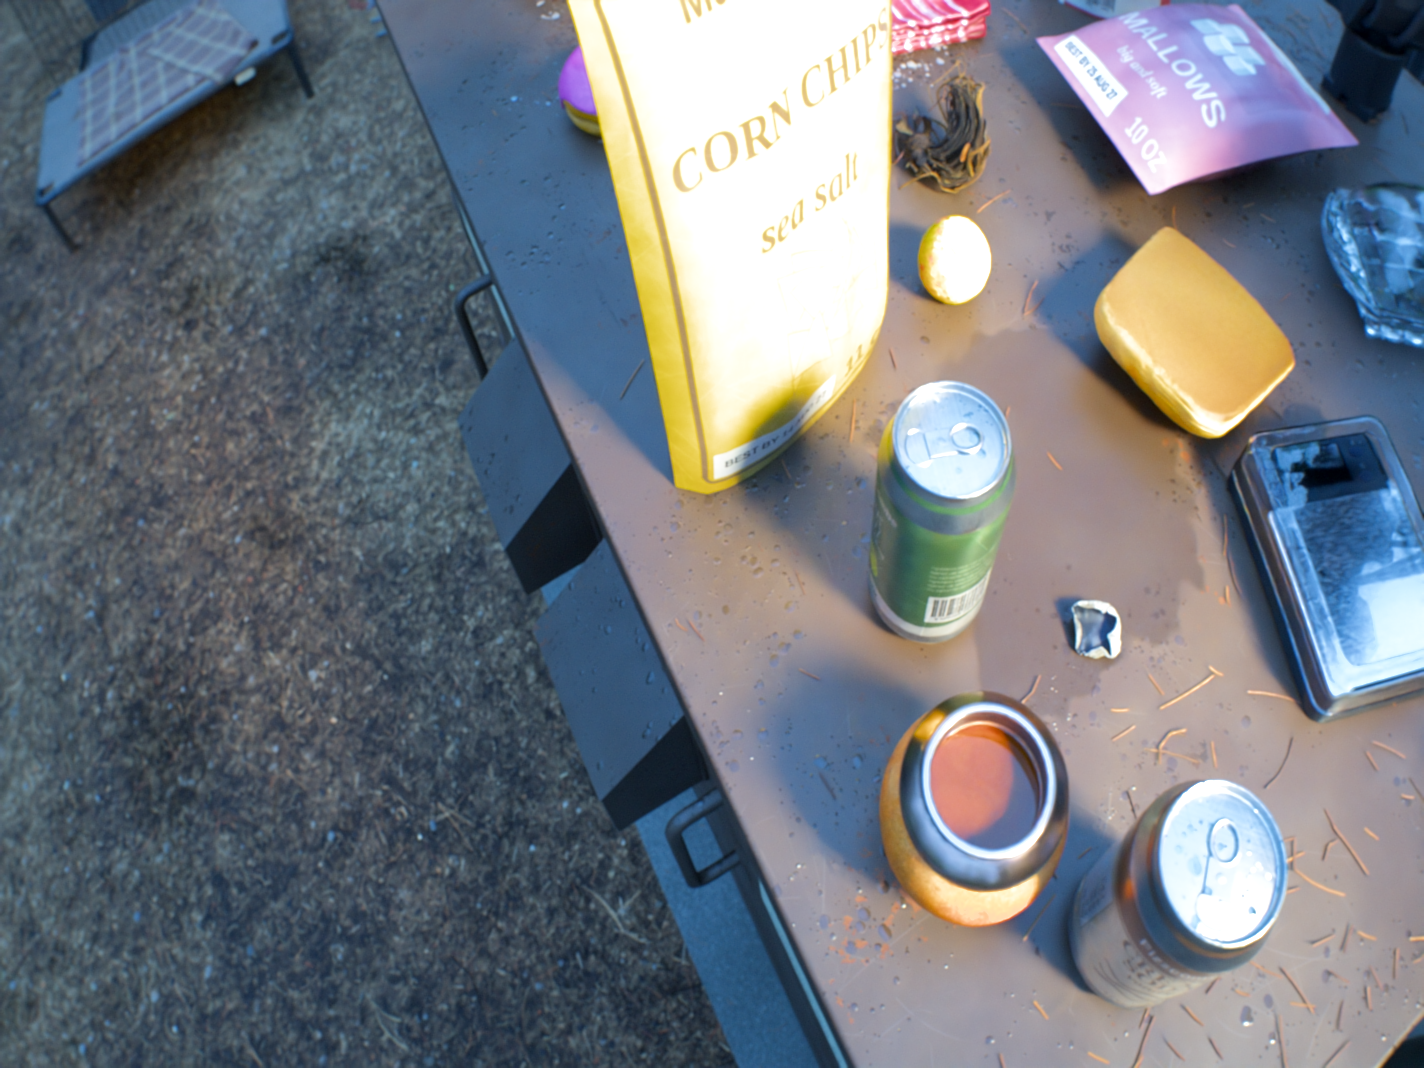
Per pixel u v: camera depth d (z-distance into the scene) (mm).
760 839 444
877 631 486
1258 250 577
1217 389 482
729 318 434
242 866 1491
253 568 1780
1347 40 610
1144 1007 365
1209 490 497
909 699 467
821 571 507
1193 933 285
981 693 384
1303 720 428
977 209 620
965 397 402
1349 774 410
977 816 369
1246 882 291
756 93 366
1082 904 374
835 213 437
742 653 491
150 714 1653
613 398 580
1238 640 454
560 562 919
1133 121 583
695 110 358
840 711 469
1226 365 489
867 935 416
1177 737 436
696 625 501
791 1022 1282
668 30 332
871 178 455
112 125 2371
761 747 466
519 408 880
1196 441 513
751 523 526
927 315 580
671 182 371
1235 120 556
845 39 389
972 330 570
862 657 481
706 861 1409
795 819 447
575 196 674
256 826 1523
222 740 1609
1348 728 421
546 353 605
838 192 431
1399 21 543
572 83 684
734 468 524
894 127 669
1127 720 445
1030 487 514
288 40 2394
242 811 1539
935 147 617
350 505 1817
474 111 746
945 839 353
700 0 333
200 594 1768
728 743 469
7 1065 1346
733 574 513
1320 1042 356
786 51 370
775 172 396
